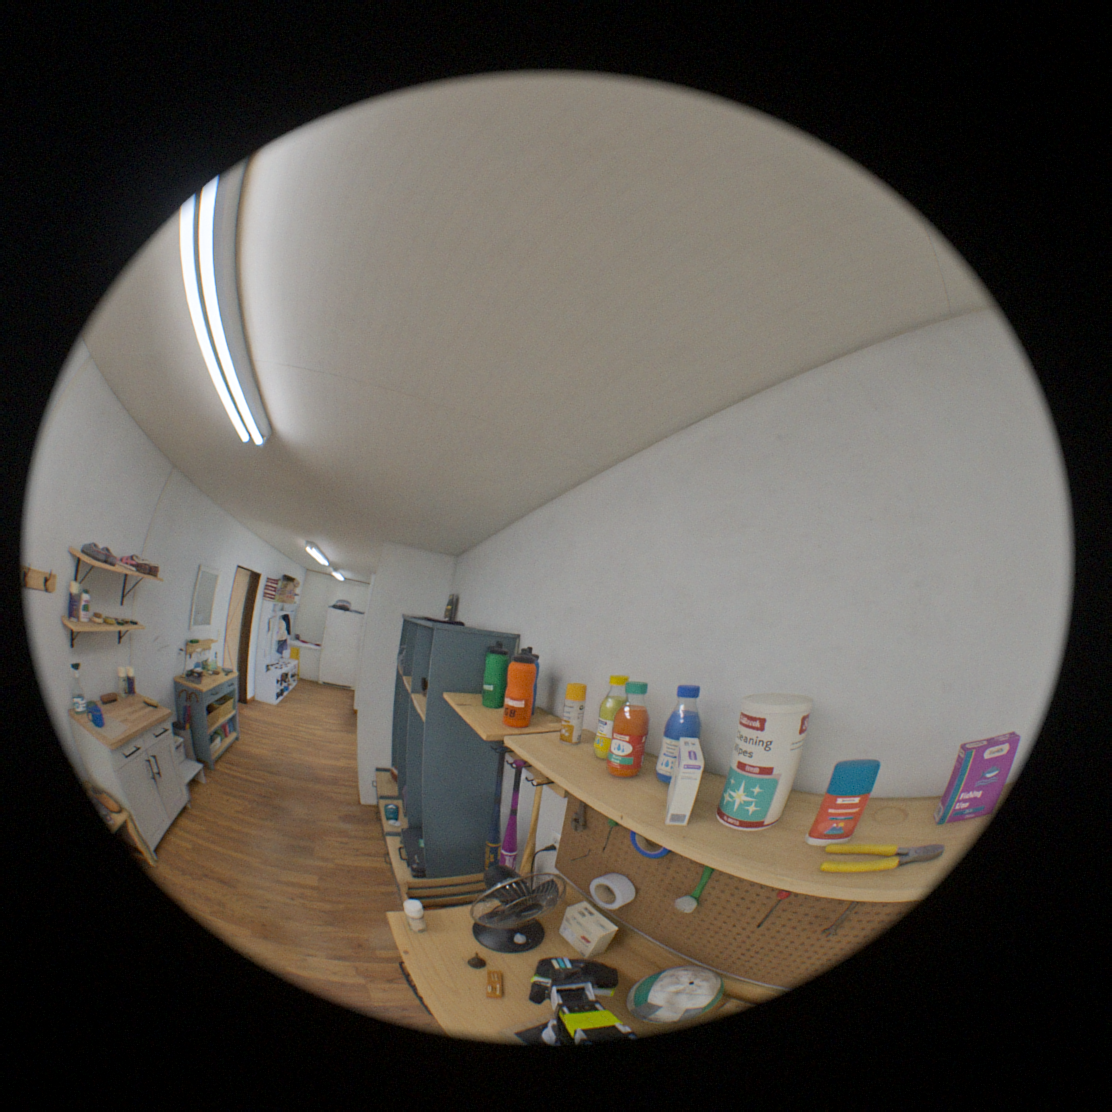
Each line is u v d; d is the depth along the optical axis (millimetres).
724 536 581
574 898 461
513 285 377
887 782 139
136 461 473
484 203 194
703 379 546
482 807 958
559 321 460
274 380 534
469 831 889
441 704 1006
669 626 650
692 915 211
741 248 207
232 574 2122
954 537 158
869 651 271
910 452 229
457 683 1058
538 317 453
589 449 906
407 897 566
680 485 718
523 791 913
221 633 1902
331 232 175
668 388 601
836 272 150
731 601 532
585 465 1002
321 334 429
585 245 281
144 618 693
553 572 1147
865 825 99
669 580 685
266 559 3079
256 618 2913
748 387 527
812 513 413
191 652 1255
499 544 1729
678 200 154
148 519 706
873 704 232
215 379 368
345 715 3537
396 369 590
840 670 306
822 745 278
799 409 440
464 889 728
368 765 1741
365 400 697
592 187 160
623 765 440
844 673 298
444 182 138
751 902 155
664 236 234
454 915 344
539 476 1110
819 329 293
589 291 380
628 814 306
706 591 590
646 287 350
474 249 291
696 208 159
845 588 336
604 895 370
